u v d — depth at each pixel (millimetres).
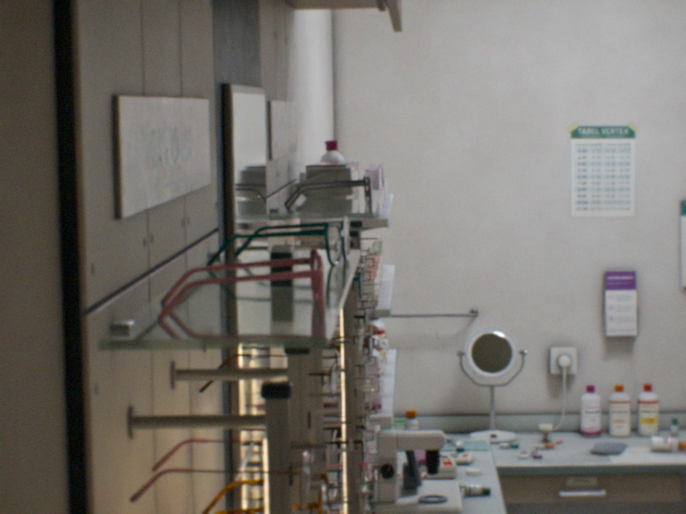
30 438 1173
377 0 3202
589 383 5798
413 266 5789
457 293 5790
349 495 3019
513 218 5762
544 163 5743
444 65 5729
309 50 4461
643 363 5785
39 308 1208
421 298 5797
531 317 5787
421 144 5754
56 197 1272
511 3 5704
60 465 1270
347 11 5728
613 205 5744
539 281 5776
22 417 1150
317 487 1725
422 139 5753
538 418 5800
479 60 5724
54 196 1265
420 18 5720
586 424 5683
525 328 5791
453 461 4472
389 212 4046
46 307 1231
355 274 3248
